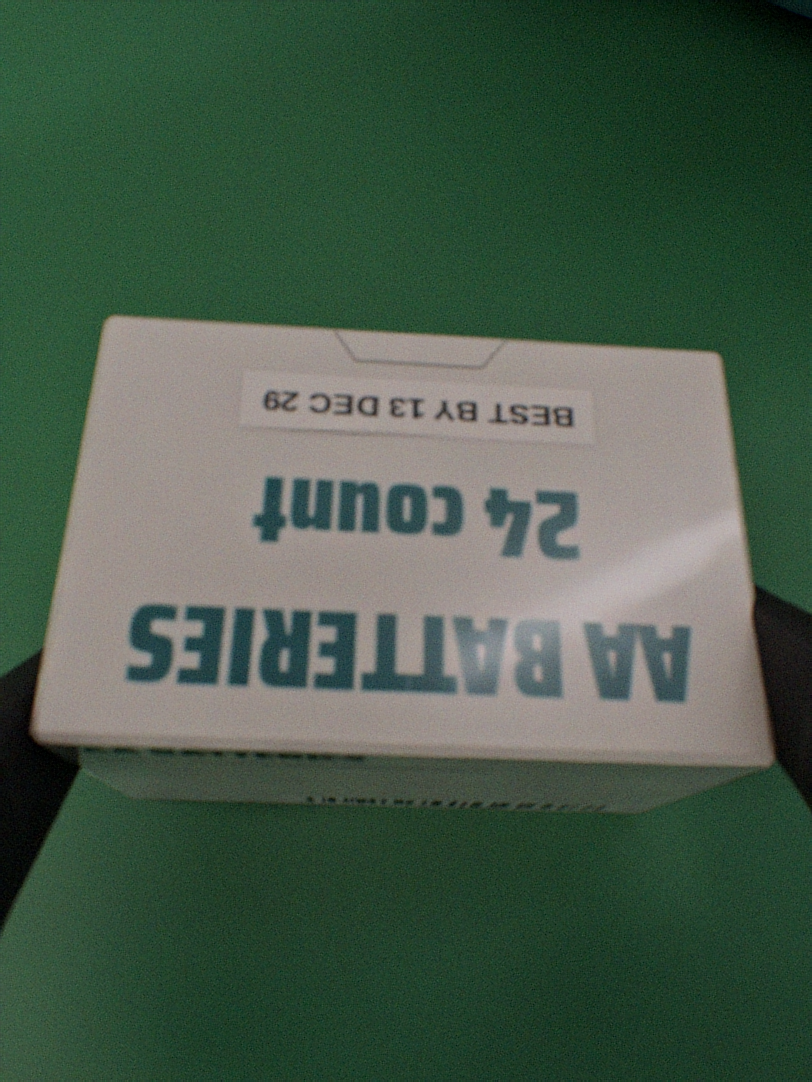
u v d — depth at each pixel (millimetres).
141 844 155
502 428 127
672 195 221
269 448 123
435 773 123
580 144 226
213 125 219
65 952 148
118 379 126
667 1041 149
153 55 227
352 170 217
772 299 211
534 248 212
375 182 216
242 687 110
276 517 119
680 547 122
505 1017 149
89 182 210
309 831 158
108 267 201
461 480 123
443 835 159
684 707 113
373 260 207
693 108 234
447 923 154
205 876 154
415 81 230
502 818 161
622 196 220
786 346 206
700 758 111
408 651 113
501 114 228
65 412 186
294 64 229
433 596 117
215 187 212
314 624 114
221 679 110
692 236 217
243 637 113
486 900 155
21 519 176
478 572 118
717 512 124
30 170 210
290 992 148
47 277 199
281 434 124
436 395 128
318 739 108
